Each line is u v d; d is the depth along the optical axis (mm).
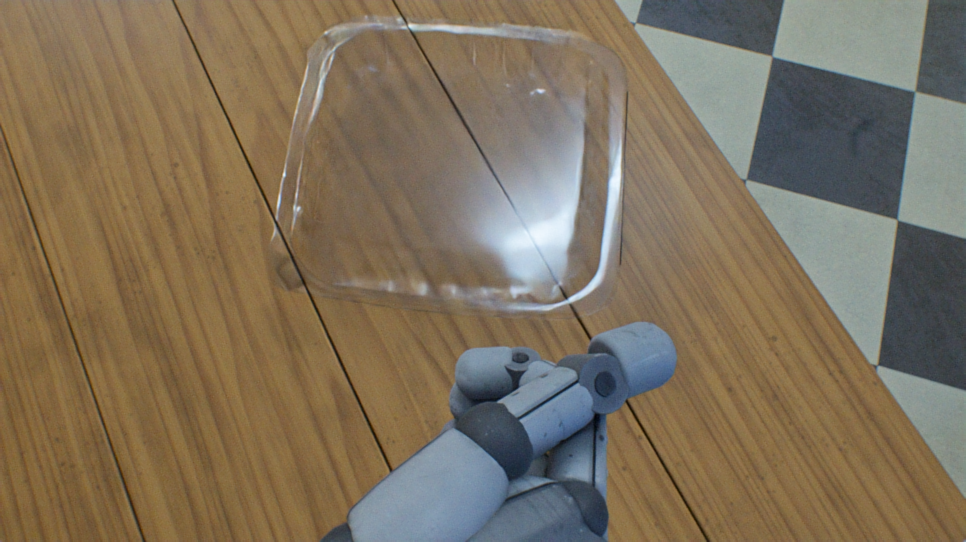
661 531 392
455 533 120
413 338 429
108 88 488
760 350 422
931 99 1313
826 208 1251
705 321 428
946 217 1241
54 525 400
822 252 1226
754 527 392
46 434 416
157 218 457
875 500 394
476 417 136
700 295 433
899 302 1196
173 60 493
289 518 399
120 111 482
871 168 1273
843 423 408
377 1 504
